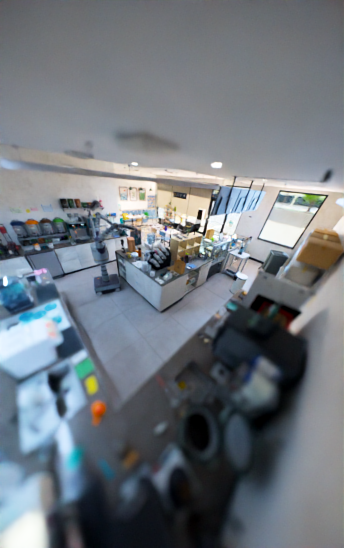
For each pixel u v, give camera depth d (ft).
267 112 1.485
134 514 1.878
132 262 11.107
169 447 3.552
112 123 2.308
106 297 11.757
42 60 1.118
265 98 1.268
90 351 8.086
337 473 1.667
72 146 4.941
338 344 3.025
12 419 3.684
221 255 15.727
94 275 14.127
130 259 11.482
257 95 1.240
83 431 3.637
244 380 3.538
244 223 20.049
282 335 4.198
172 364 5.175
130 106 1.687
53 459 3.245
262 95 1.233
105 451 3.408
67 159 11.390
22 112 2.275
